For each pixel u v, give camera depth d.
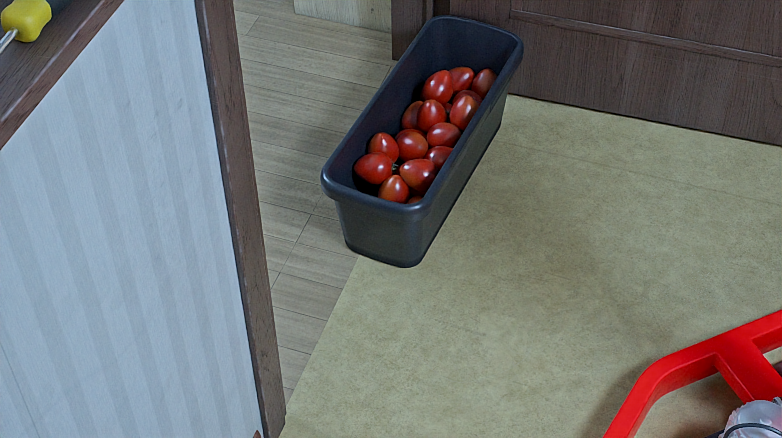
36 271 1.045
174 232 1.314
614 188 2.230
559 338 1.988
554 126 2.351
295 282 2.079
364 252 2.105
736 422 1.679
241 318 1.595
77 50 0.771
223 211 1.441
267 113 2.386
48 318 1.085
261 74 2.470
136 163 1.184
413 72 2.247
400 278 2.083
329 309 2.036
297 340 1.991
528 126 2.351
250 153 1.465
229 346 1.575
